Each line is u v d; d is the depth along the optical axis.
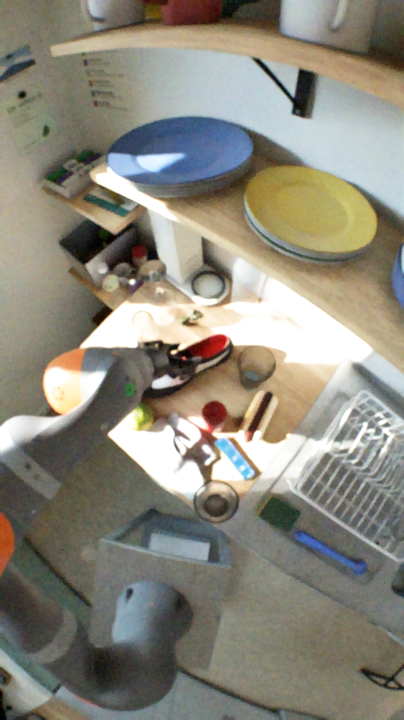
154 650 0.387
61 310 1.298
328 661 1.107
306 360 0.850
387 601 0.587
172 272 0.889
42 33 0.347
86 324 1.532
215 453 0.753
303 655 1.141
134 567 0.734
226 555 0.863
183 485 0.720
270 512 0.679
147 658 0.356
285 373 0.836
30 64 0.410
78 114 0.679
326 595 0.608
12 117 0.512
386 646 1.108
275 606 1.288
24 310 1.092
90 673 0.295
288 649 1.166
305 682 1.046
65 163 0.770
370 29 0.104
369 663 1.064
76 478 1.539
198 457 0.742
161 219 0.677
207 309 0.905
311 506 0.713
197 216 0.416
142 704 0.270
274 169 0.406
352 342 0.771
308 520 0.699
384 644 1.117
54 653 0.251
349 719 0.827
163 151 0.439
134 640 0.409
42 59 0.423
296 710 0.933
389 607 0.578
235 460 0.739
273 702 0.981
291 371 0.838
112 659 0.337
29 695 0.390
